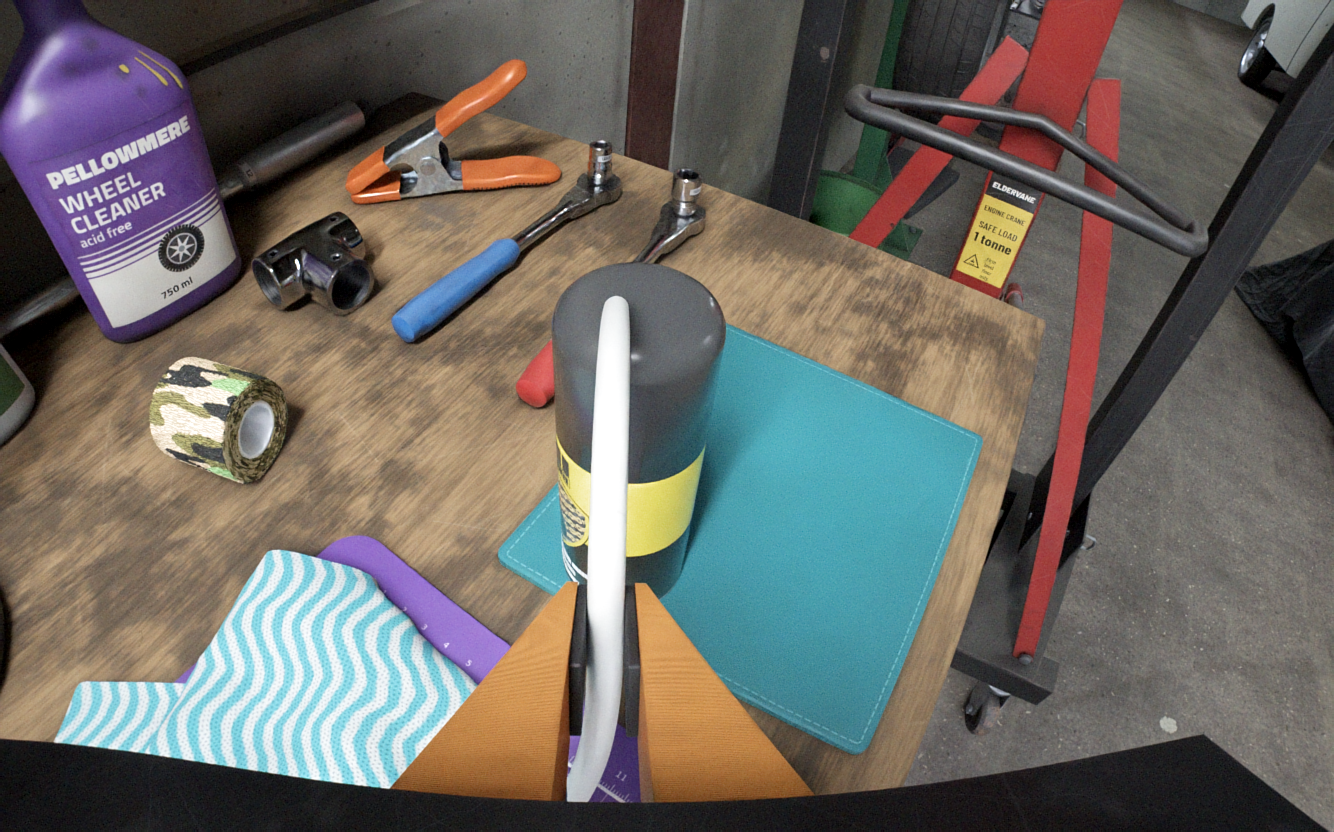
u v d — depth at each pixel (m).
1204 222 2.667
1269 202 0.727
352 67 0.576
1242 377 1.922
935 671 0.292
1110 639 1.273
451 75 0.693
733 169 1.539
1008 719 1.154
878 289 0.481
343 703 0.239
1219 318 2.141
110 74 0.299
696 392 0.213
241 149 0.513
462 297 0.418
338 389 0.376
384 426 0.361
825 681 0.283
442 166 0.498
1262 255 2.545
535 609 0.300
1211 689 1.191
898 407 0.398
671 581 0.298
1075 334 0.759
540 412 0.378
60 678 0.242
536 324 0.425
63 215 0.312
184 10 0.413
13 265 0.381
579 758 0.144
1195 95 4.136
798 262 0.493
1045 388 1.783
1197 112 3.845
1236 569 1.405
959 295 0.487
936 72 1.505
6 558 0.275
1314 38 3.508
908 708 0.280
